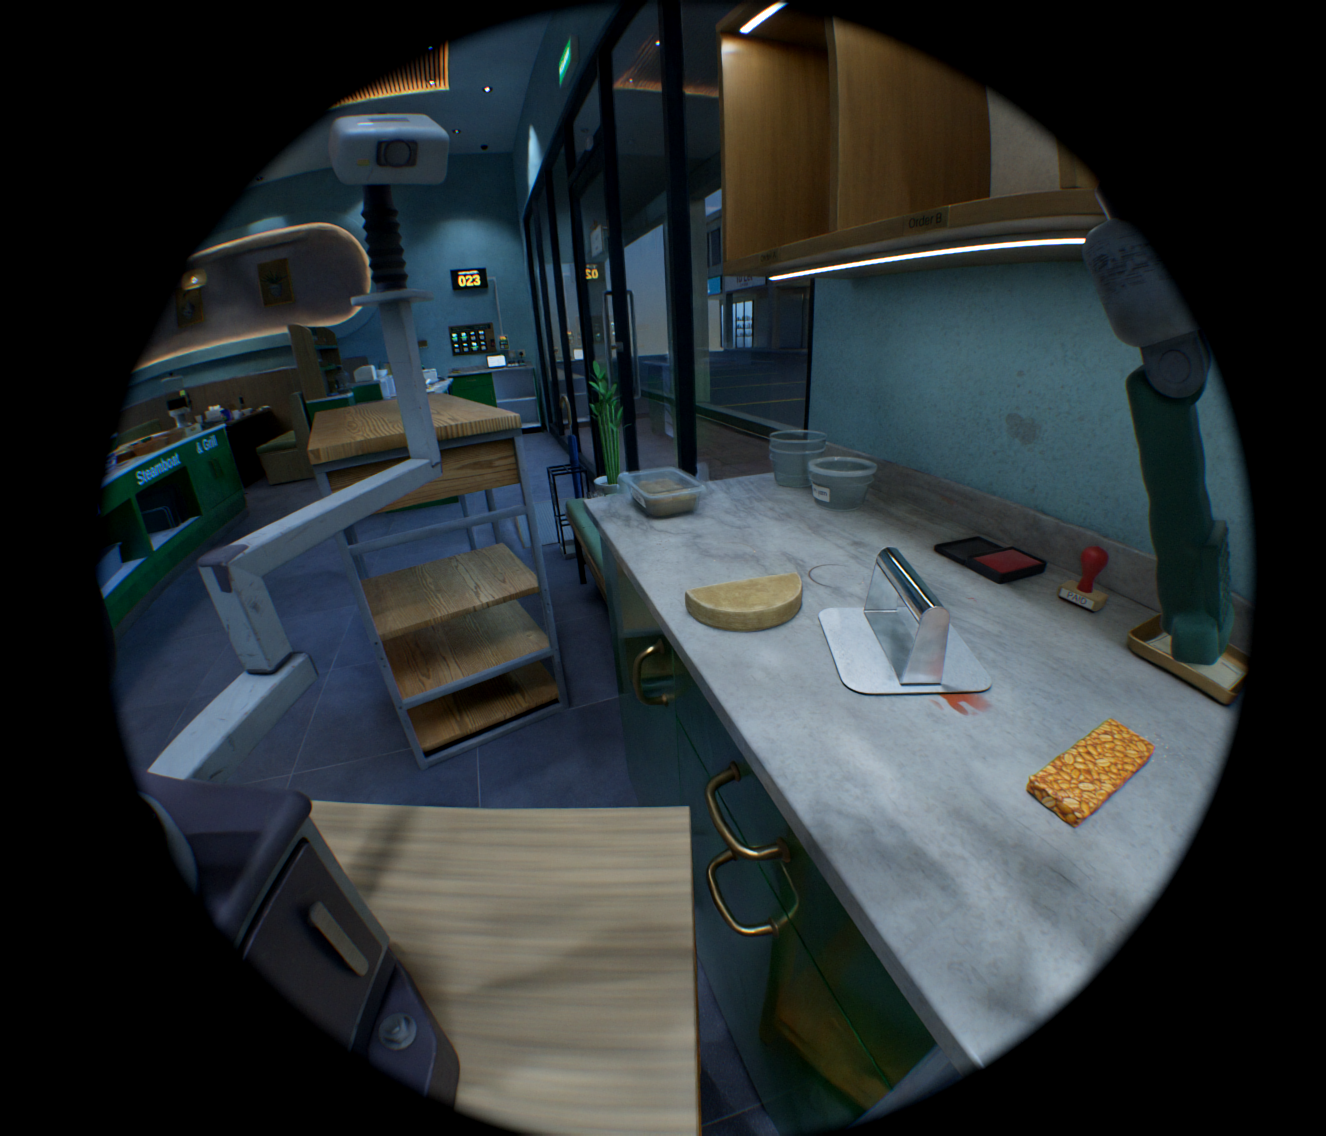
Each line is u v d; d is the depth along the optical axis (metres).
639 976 0.336
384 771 1.474
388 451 1.143
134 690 1.811
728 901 0.625
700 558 0.718
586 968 0.342
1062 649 0.479
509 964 0.344
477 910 0.382
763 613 0.529
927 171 0.569
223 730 0.271
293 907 0.210
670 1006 0.317
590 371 3.586
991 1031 0.199
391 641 1.675
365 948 0.260
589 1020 0.309
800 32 0.657
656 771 0.924
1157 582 0.144
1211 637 0.128
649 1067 0.281
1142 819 0.294
